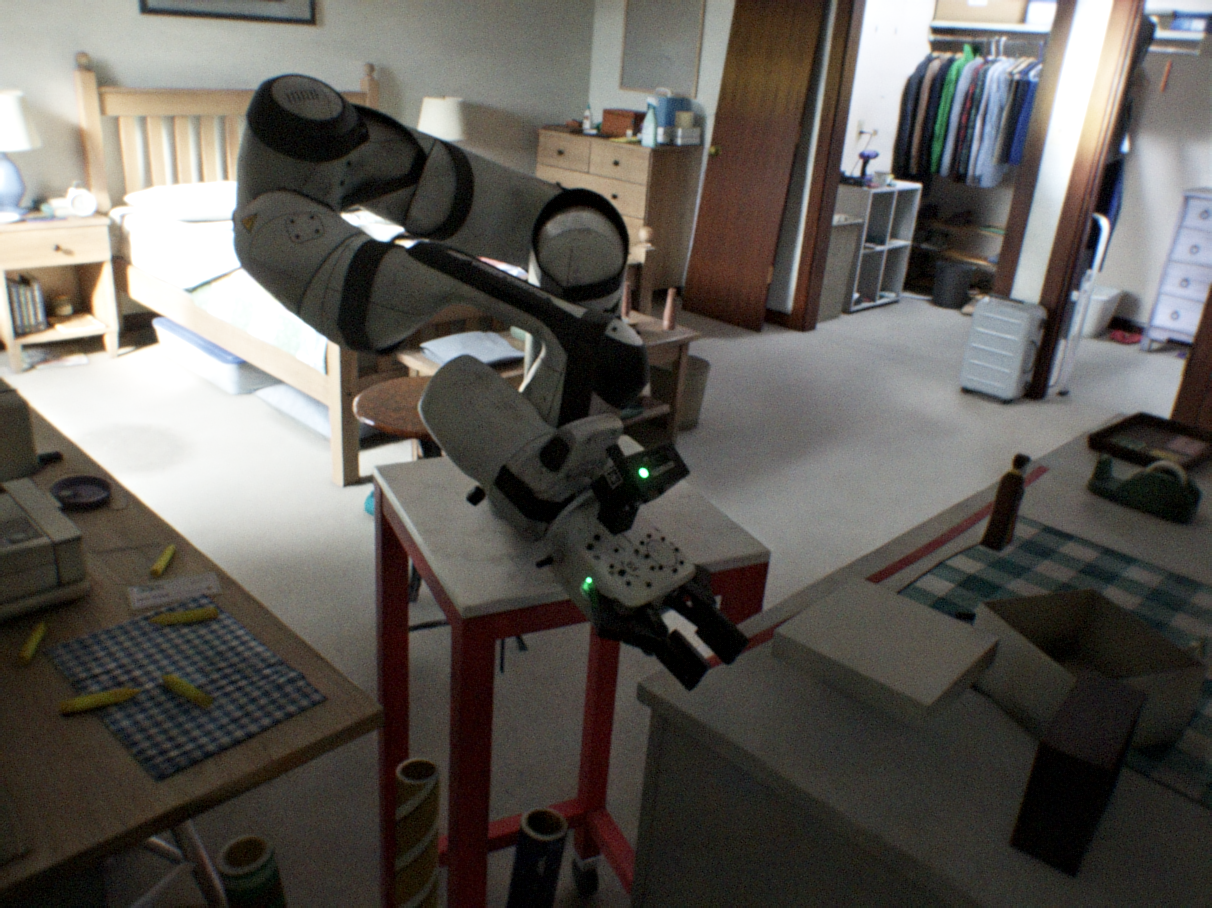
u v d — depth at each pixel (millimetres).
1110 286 6159
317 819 1973
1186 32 5325
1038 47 6152
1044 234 4578
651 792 1000
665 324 3713
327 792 2043
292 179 993
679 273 6008
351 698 1143
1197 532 1363
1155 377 5276
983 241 6662
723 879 950
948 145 6151
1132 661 978
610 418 832
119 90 4370
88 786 987
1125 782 871
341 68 5152
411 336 3405
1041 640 1027
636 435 3997
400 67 5389
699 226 5745
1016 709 937
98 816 952
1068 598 1015
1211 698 997
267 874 891
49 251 4065
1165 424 1729
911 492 3659
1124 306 6127
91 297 4473
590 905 1823
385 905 1641
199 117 4727
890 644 893
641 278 4108
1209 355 4194
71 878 960
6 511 1302
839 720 925
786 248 5591
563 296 1056
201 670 1170
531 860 942
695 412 4069
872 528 3358
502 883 1857
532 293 922
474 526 1226
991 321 4606
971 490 3714
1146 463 1566
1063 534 1325
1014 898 741
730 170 5548
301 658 1208
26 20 4115
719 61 5635
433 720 2277
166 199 4241
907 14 6066
